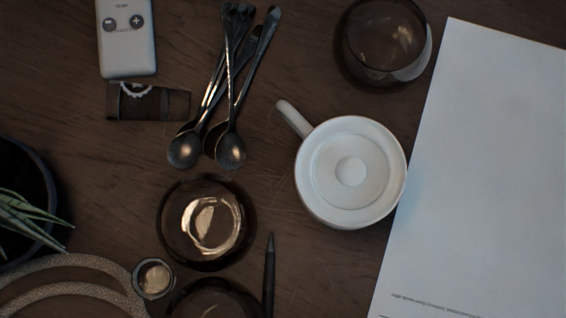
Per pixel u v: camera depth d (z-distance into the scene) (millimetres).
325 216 898
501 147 1020
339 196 908
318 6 1032
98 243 1017
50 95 1027
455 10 1031
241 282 1013
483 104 1023
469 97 1024
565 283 1009
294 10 1032
